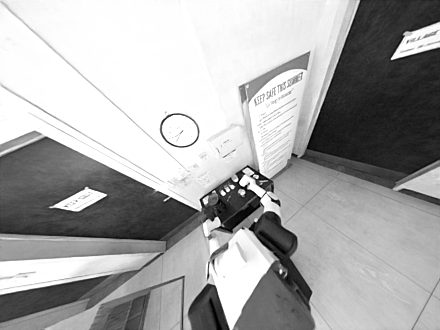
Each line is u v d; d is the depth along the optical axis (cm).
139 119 56.1
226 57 61.1
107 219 93.0
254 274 32.7
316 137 151.8
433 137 79.9
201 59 55.0
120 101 49.0
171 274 125.8
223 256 33.2
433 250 76.0
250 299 29.1
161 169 78.1
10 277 64.7
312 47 88.9
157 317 102.8
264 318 25.8
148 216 116.0
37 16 31.2
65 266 80.6
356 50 82.9
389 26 68.1
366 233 93.6
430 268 71.5
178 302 105.2
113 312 102.5
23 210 62.4
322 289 80.8
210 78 61.0
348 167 142.4
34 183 58.8
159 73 50.6
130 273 145.0
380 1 65.7
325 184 137.7
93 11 34.9
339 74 97.6
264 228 40.9
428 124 78.2
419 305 64.4
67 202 71.3
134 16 39.2
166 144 70.2
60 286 105.9
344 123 116.8
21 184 56.6
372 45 76.5
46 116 40.4
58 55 35.3
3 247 61.2
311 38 83.7
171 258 139.7
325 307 75.0
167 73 52.1
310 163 170.6
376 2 66.8
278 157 145.2
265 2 56.7
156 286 90.1
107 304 63.0
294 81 85.3
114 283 142.8
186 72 55.6
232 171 127.3
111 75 43.7
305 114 132.0
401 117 85.5
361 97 95.7
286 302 26.2
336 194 124.6
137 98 51.4
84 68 39.7
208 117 75.1
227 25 53.9
